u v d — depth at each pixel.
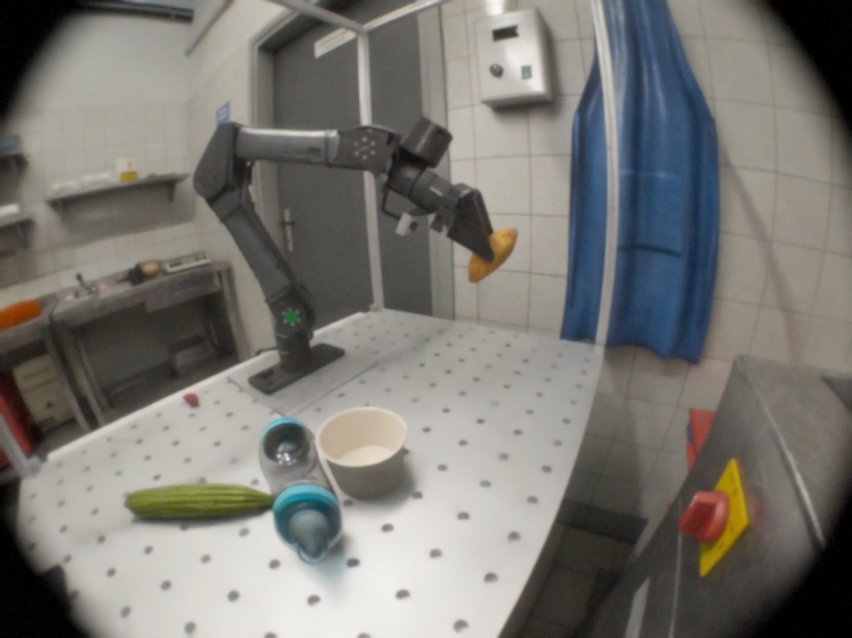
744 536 0.111
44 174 1.066
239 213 0.458
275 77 1.288
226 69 1.363
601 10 0.380
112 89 1.274
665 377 0.692
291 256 1.575
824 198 0.344
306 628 0.171
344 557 0.240
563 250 0.767
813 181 0.352
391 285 1.251
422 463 0.361
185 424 0.417
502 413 0.443
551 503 0.285
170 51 1.506
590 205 0.663
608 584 0.679
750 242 0.490
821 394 0.128
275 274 0.497
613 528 0.883
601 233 0.662
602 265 0.683
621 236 0.613
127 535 0.214
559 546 0.907
